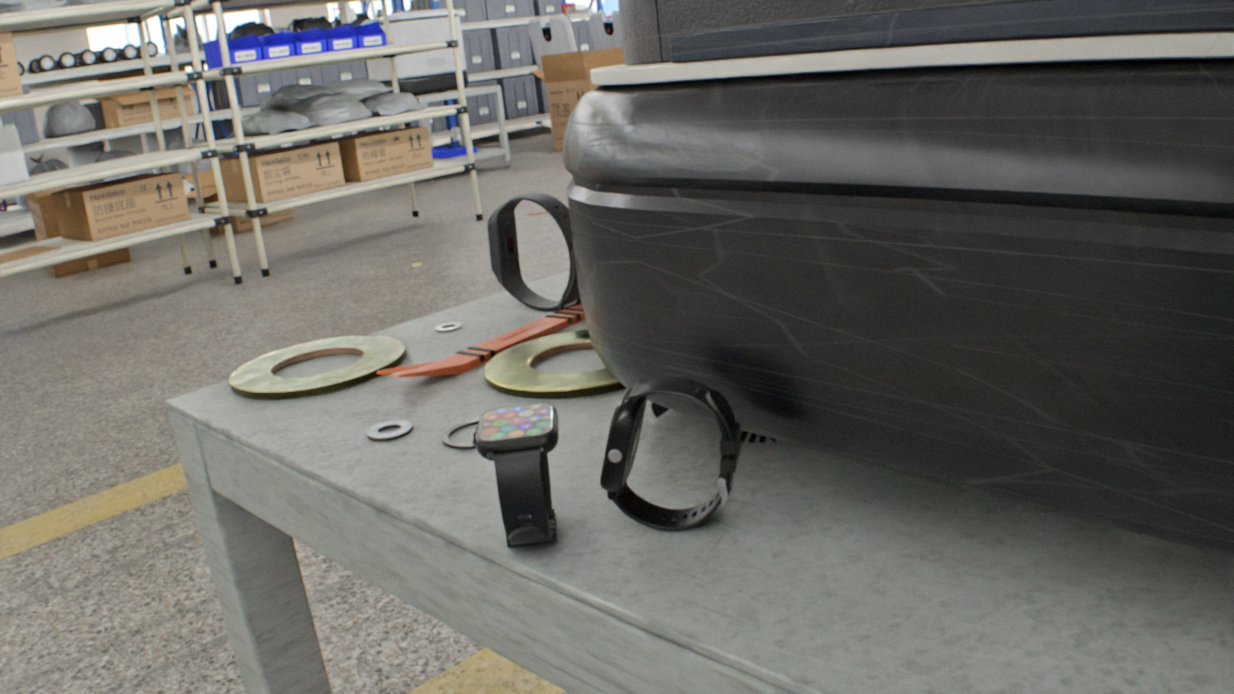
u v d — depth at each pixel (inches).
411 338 23.30
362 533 15.27
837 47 10.72
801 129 10.88
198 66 151.08
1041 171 8.84
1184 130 7.89
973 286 9.67
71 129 271.61
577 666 12.01
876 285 10.54
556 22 325.35
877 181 10.18
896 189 10.07
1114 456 9.05
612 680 11.56
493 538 13.04
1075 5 8.67
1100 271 8.65
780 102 11.21
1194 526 8.78
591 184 14.05
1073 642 9.37
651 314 13.36
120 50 282.38
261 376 20.95
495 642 13.27
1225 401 8.08
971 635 9.74
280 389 19.88
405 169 185.24
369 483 15.24
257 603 21.10
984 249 9.47
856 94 10.49
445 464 15.67
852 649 9.79
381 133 183.81
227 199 174.71
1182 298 8.15
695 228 12.32
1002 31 9.27
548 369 19.83
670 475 14.36
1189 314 8.14
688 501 13.48
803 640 10.05
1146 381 8.58
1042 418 9.49
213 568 21.52
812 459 14.32
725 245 12.02
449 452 16.14
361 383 20.31
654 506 13.15
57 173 148.91
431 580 14.07
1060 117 8.72
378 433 17.14
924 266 10.03
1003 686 8.89
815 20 10.84
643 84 13.39
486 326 23.58
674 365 13.37
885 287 10.46
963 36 9.59
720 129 11.76
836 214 10.75
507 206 24.42
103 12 139.50
